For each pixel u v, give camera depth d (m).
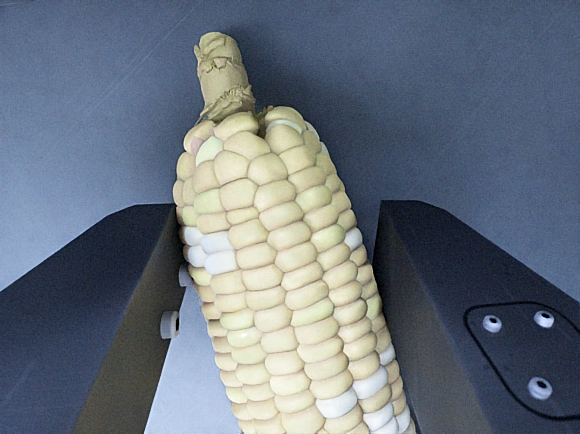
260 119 0.096
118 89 0.122
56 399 0.051
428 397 0.069
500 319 0.064
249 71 0.123
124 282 0.071
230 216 0.082
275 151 0.086
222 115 0.094
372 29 0.124
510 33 0.126
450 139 0.127
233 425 0.129
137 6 0.121
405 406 0.098
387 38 0.125
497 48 0.126
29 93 0.121
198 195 0.085
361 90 0.125
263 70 0.124
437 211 0.094
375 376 0.087
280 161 0.083
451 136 0.127
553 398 0.052
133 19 0.121
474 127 0.127
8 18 0.120
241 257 0.081
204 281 0.090
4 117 0.121
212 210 0.084
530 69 0.127
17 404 0.050
